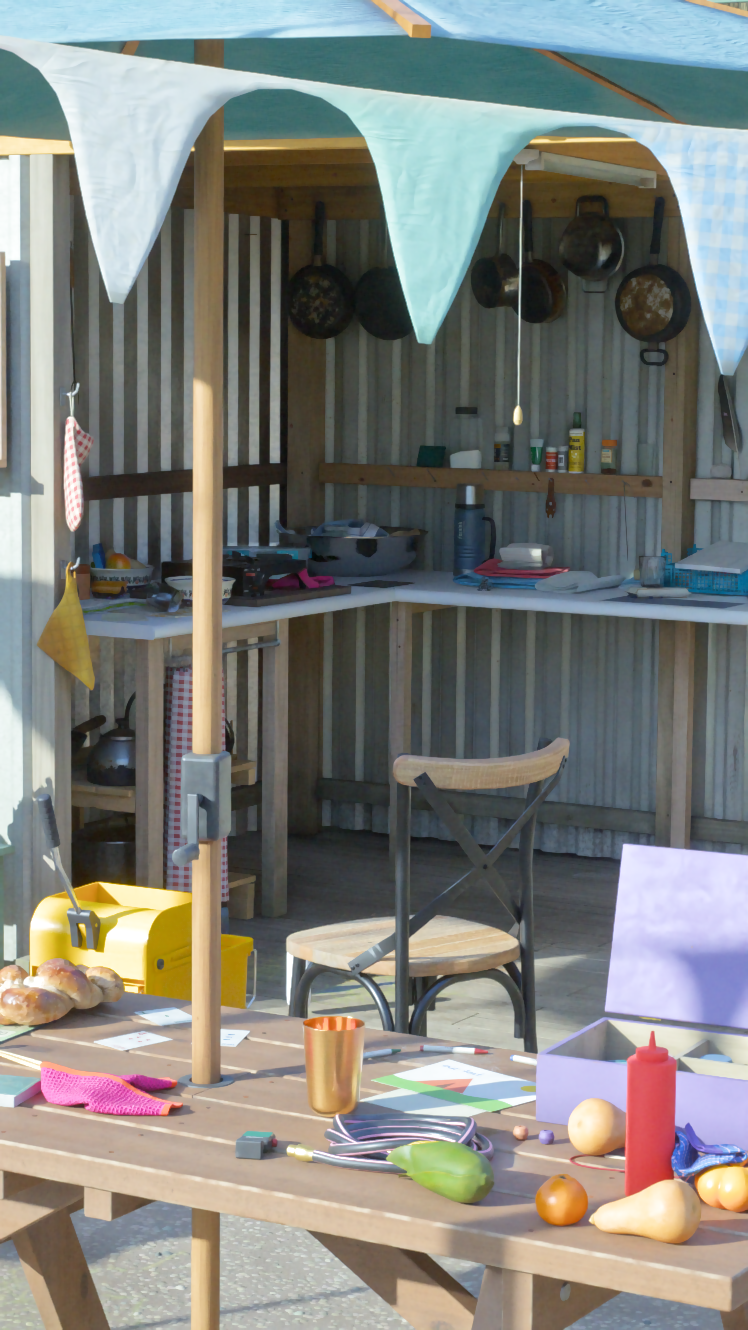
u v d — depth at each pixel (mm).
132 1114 3655
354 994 7532
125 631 7817
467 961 5845
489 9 3082
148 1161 3466
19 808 7294
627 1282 3130
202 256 3684
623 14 3318
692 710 9005
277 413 9690
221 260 3695
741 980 3763
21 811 7292
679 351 8908
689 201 2400
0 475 7253
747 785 9055
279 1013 7316
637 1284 3124
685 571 8773
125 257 2368
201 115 2358
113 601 8100
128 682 9057
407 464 9567
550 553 9132
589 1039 3774
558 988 7614
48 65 2343
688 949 3799
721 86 3877
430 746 9628
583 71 4147
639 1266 3121
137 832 7900
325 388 9663
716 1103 3541
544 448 9308
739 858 3787
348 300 9466
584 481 9170
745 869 3781
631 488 9091
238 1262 5408
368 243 9558
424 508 9522
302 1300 5205
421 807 9586
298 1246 5503
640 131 2390
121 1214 3505
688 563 8746
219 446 3718
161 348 9125
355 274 9567
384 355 9542
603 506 9205
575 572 8914
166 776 8011
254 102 4364
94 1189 3496
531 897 5978
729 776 9068
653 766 9196
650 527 9148
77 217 8668
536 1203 3241
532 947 5989
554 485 9225
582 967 7863
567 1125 3633
